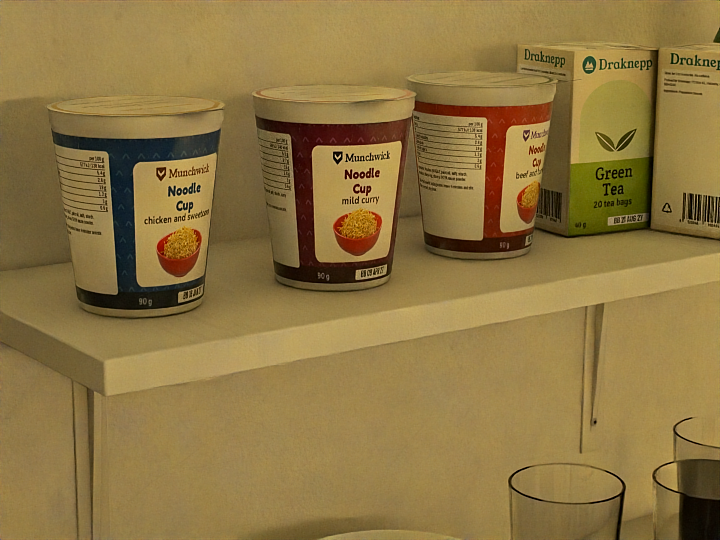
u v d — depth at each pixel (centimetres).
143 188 76.8
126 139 75.9
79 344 74.2
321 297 83.7
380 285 86.5
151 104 79.6
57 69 89.4
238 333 76.4
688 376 126.6
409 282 87.2
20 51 87.9
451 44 106.0
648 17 116.6
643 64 99.9
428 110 91.4
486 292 85.1
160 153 76.5
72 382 93.4
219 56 95.5
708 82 97.7
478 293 84.8
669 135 100.0
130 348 73.6
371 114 82.0
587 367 119.0
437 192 92.6
